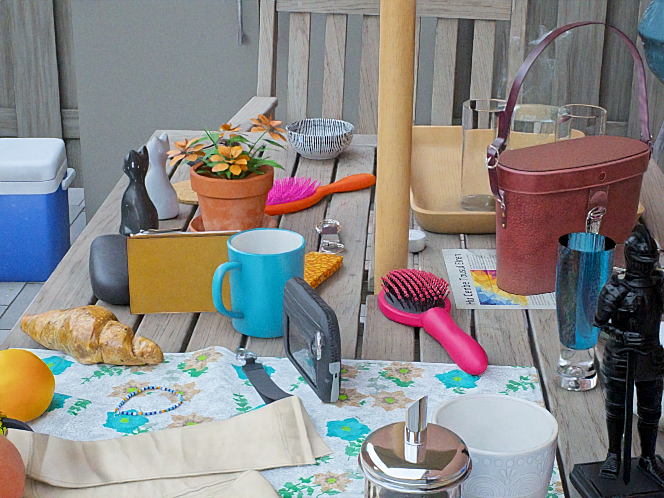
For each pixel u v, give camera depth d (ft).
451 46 8.455
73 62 12.588
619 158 4.553
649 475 3.303
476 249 5.058
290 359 4.005
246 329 4.236
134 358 3.952
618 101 12.385
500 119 4.395
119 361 3.950
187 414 3.708
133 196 5.112
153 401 3.753
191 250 4.360
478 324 4.365
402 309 4.359
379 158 4.483
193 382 3.891
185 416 3.696
